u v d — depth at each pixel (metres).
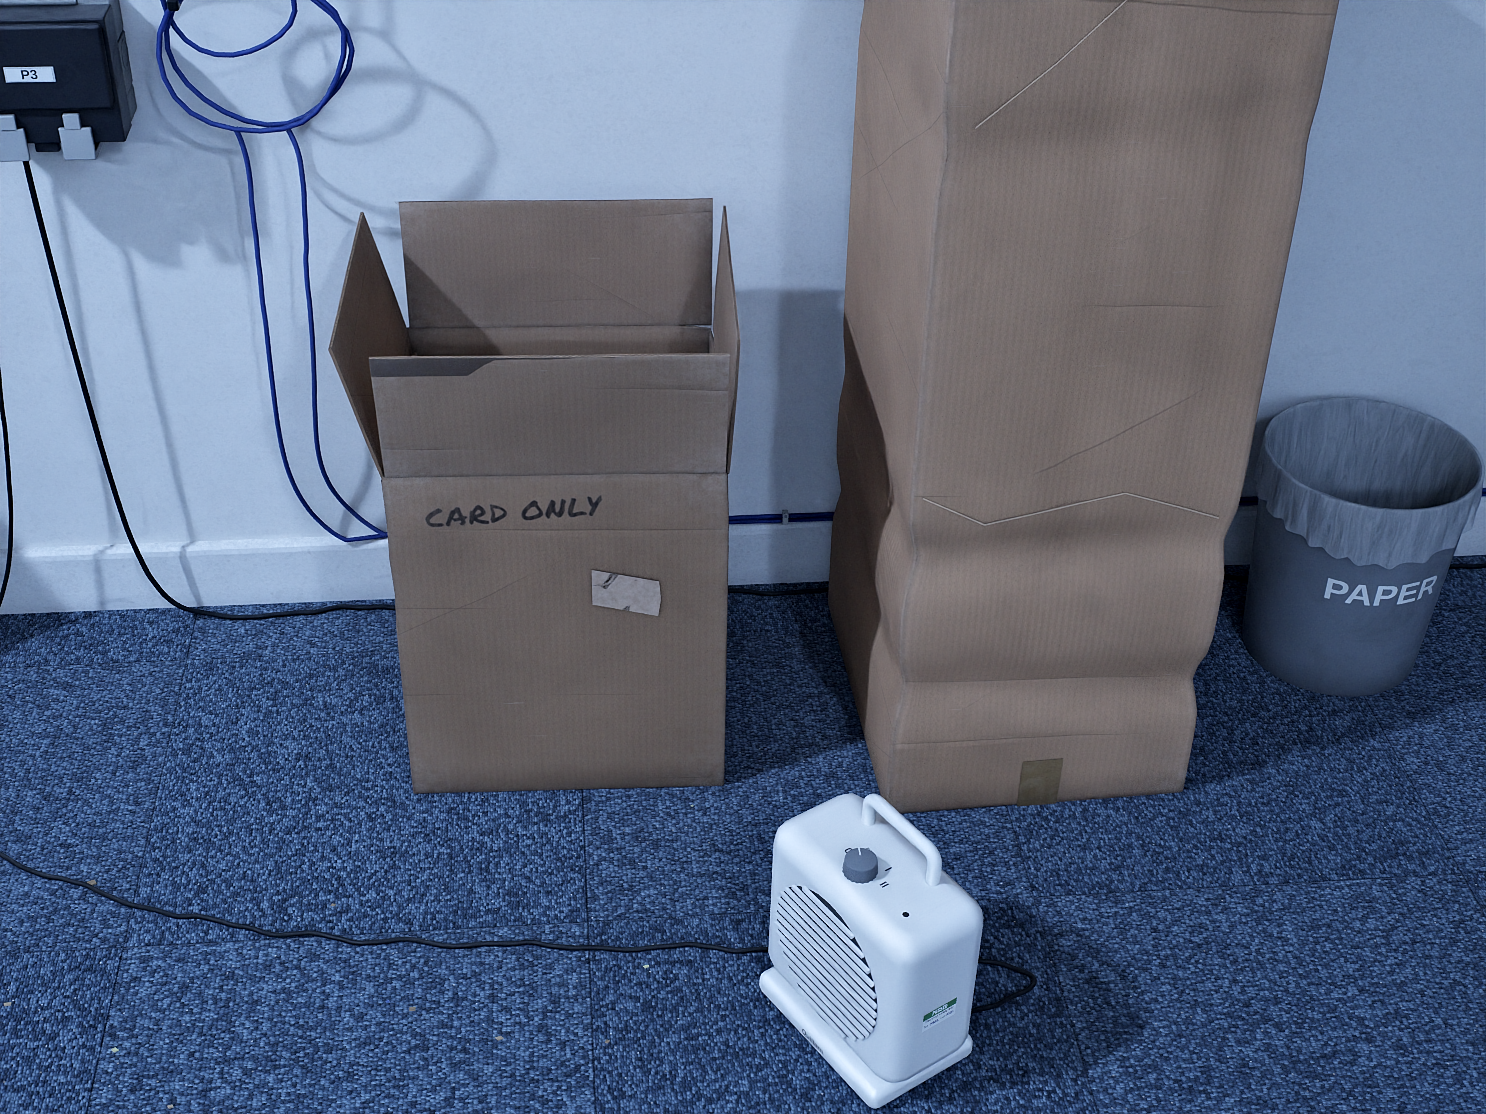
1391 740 2.444
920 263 1.943
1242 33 1.804
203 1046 2.010
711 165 2.343
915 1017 1.885
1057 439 2.036
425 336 2.343
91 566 2.567
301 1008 2.054
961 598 2.142
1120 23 1.783
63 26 2.076
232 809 2.299
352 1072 1.987
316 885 2.201
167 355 2.418
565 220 2.270
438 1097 1.963
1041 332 1.958
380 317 2.212
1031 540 2.118
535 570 2.151
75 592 2.588
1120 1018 2.066
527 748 2.296
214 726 2.420
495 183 2.329
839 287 2.453
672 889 2.207
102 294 2.363
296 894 2.189
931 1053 1.938
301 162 2.184
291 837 2.263
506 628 2.195
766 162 2.347
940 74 1.810
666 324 2.354
